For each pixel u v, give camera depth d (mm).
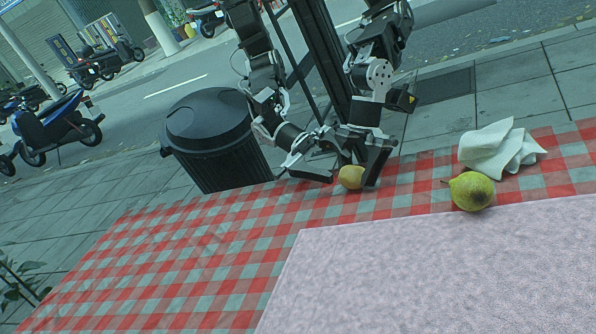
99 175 4372
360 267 591
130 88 9829
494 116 2153
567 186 559
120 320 739
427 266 542
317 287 594
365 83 710
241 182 2212
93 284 889
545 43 2580
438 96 2600
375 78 698
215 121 2011
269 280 658
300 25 947
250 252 742
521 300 450
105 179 4160
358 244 632
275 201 853
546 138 658
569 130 651
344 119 1069
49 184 4953
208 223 897
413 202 666
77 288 905
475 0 4259
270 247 729
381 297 532
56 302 893
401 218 640
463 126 2201
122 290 820
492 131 655
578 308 418
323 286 591
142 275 834
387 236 620
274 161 2836
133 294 791
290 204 819
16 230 4005
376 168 734
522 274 475
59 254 3078
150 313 719
